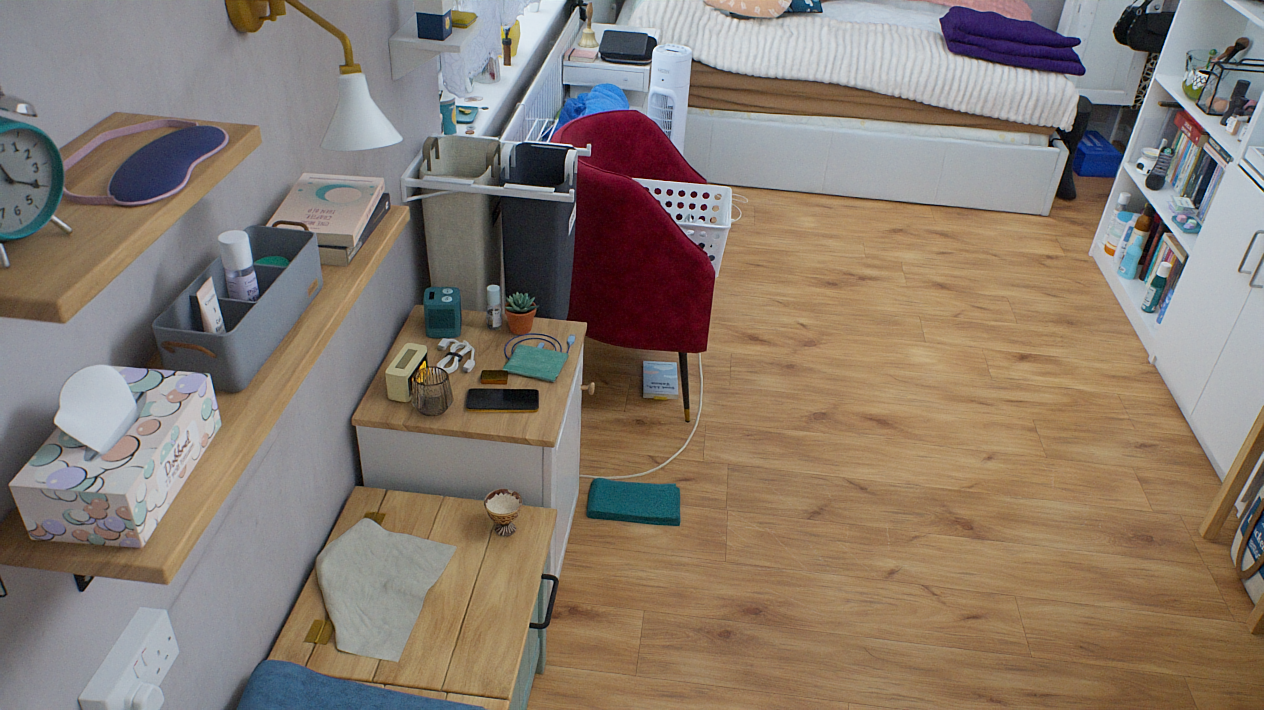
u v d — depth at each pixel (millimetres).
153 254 1234
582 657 2300
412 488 2085
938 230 4231
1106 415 3198
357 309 1998
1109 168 4777
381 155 2043
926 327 3579
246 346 1190
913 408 3171
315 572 1845
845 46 4147
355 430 2066
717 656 2324
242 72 1412
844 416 3116
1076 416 3184
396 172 2152
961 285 3848
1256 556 2550
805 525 2702
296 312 1322
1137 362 3467
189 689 1453
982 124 4228
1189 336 3176
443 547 1914
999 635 2423
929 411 3162
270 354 1259
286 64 1552
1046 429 3119
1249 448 2567
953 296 3774
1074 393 3290
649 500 2720
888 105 4226
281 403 1203
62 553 974
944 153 4281
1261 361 2760
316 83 1675
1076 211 4466
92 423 998
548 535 1958
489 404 2030
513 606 1805
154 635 1263
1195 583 2605
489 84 3034
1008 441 3058
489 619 1778
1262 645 2444
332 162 1783
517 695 1956
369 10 1885
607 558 2561
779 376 3275
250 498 1591
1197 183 3509
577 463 2490
